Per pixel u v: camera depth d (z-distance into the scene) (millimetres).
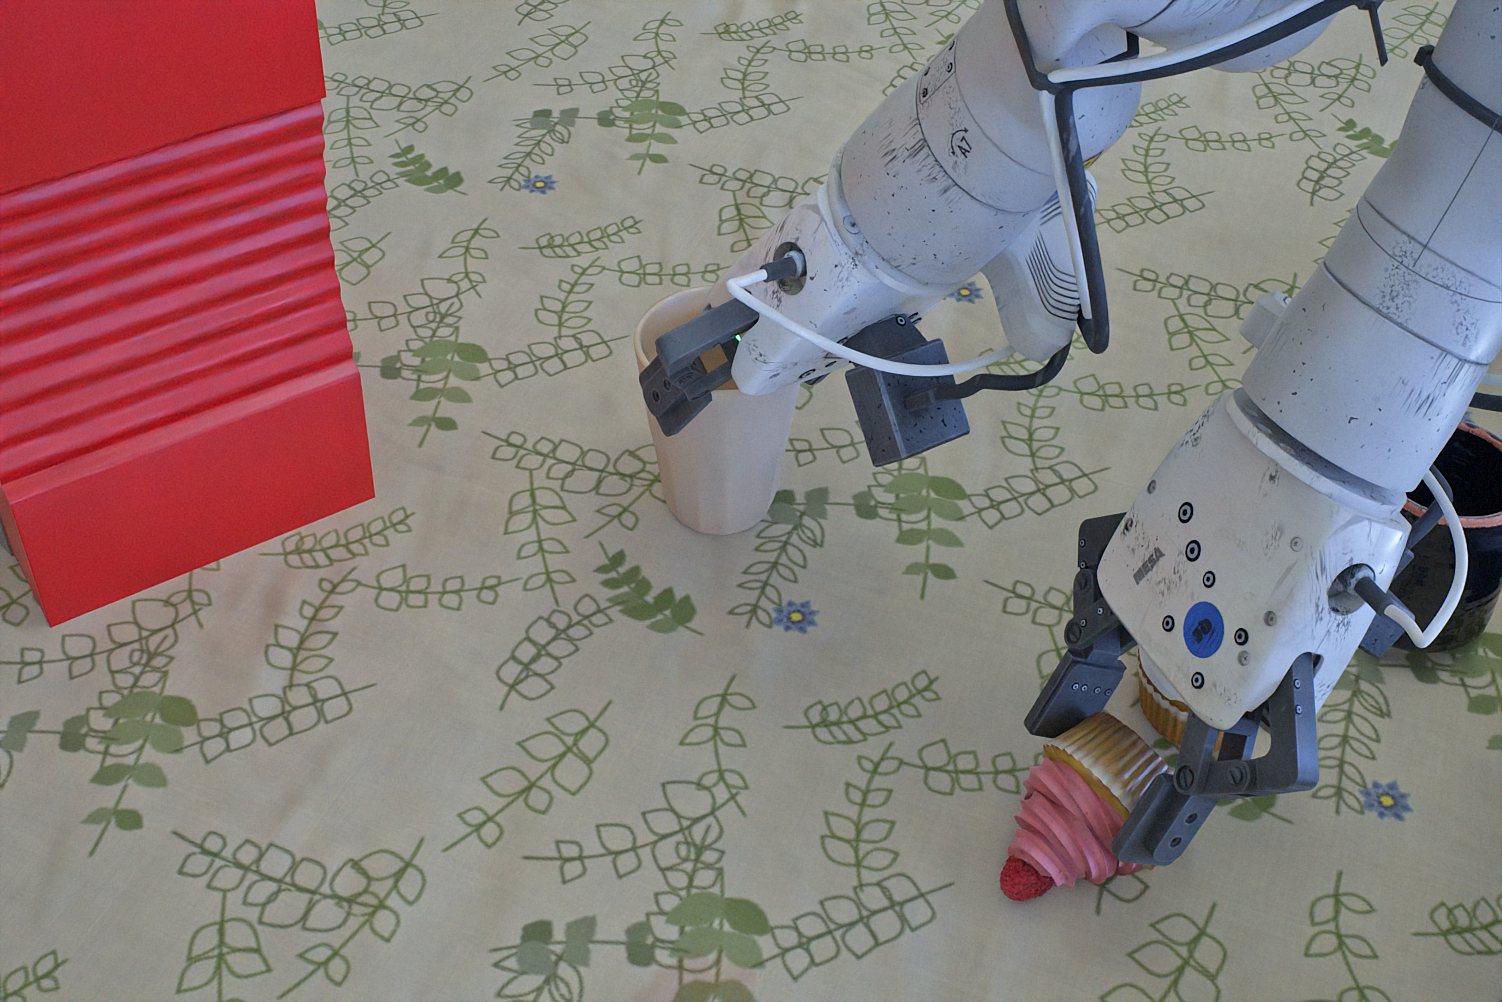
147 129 769
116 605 897
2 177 745
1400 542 681
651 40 1312
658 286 1096
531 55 1293
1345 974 756
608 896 778
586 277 1101
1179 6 602
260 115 795
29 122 738
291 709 850
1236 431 706
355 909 771
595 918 770
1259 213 1164
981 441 998
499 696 858
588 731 844
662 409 850
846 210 746
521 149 1204
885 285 753
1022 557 932
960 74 678
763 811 812
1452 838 808
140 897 773
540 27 1323
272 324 876
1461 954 764
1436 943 768
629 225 1142
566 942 761
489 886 780
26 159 746
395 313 1072
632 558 927
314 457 919
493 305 1079
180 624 888
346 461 932
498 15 1334
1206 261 1125
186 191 807
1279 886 788
